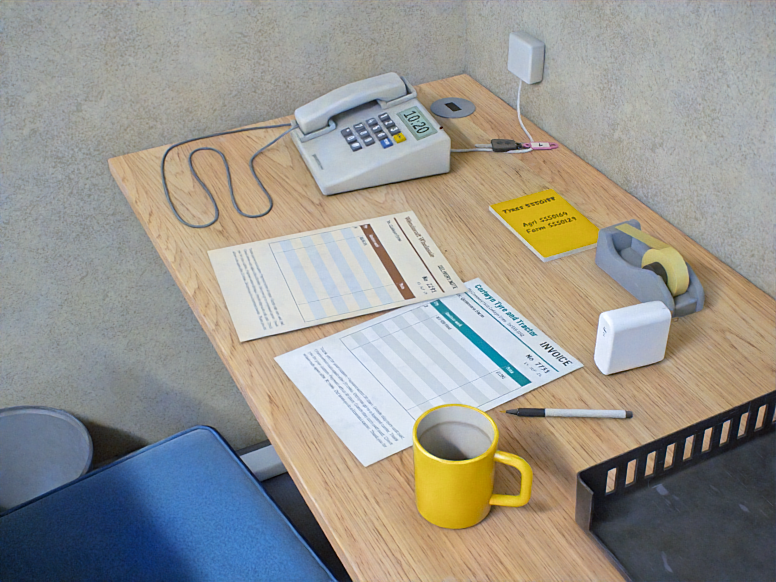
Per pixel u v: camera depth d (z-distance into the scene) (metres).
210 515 1.376
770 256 1.310
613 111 1.519
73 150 1.622
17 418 1.815
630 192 1.538
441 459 0.959
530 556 0.988
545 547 0.996
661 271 1.269
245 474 1.458
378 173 1.524
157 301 1.845
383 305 1.303
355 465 1.087
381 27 1.759
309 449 1.107
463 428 1.033
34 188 1.625
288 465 1.102
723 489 1.047
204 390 2.006
